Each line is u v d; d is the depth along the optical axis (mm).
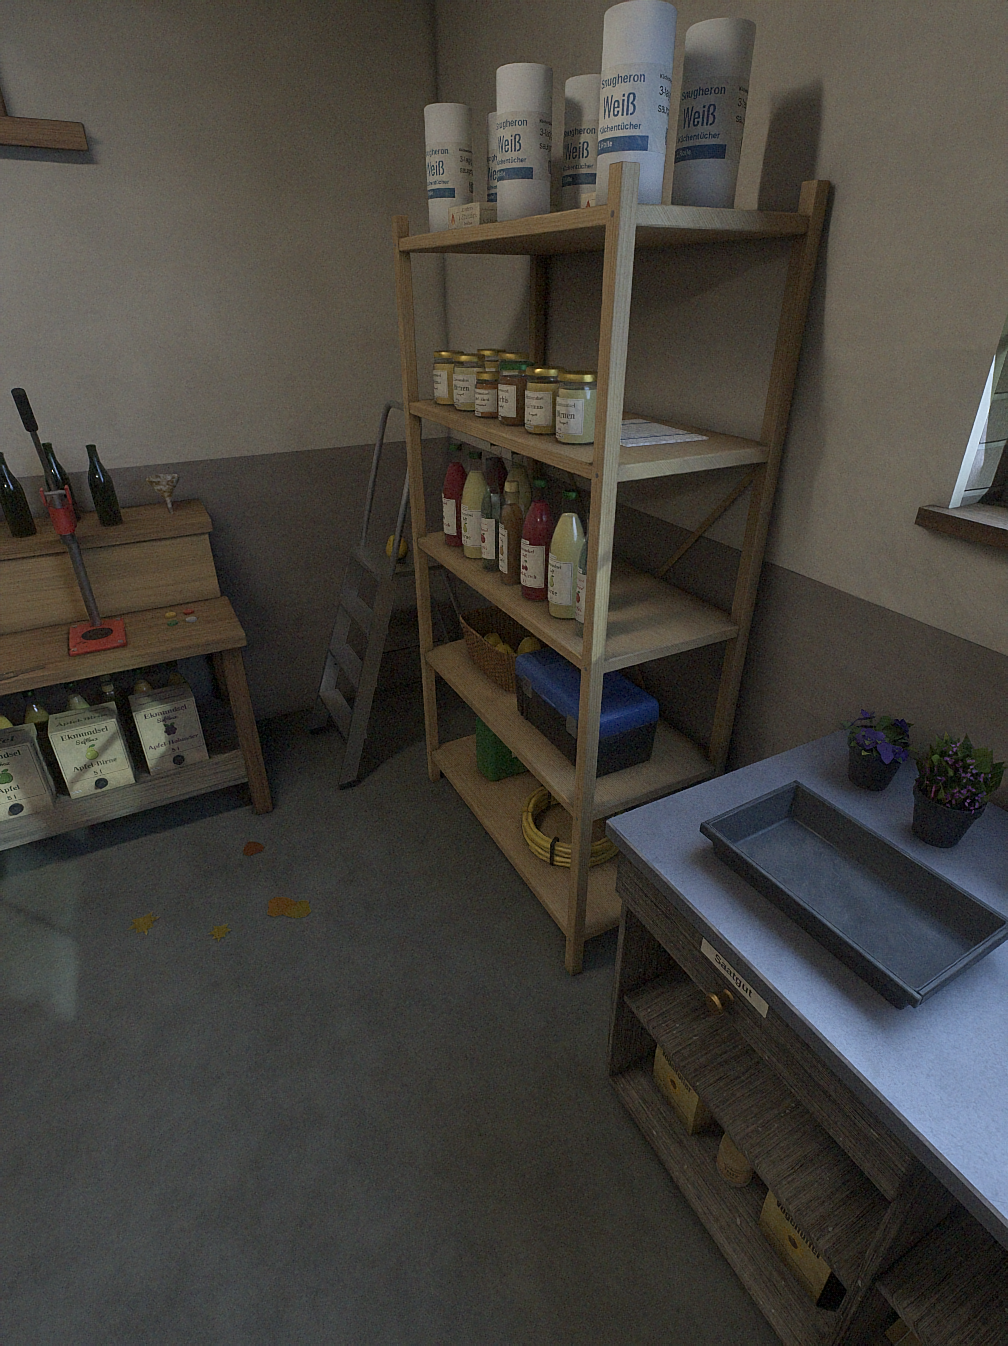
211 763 2470
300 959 1942
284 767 2725
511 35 1943
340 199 2362
